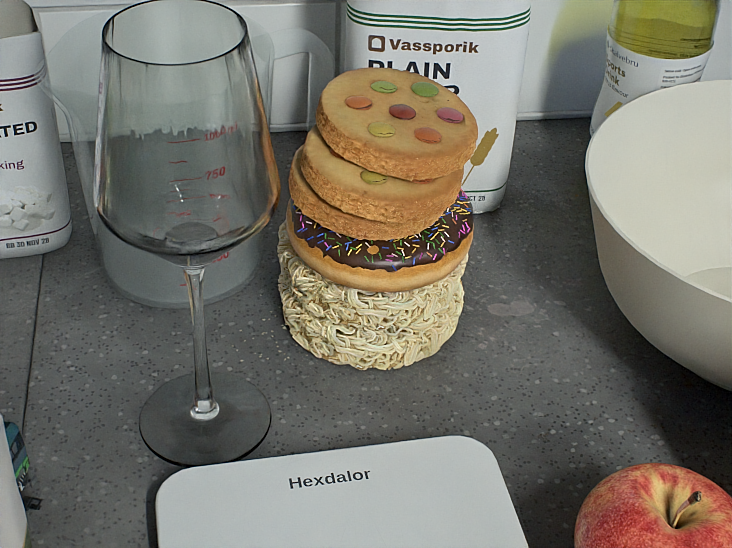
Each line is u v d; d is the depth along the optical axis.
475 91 0.713
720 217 0.740
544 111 0.874
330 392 0.646
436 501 0.565
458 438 0.598
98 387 0.643
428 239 0.617
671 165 0.728
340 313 0.640
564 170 0.824
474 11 0.680
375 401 0.641
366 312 0.633
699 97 0.716
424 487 0.572
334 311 0.642
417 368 0.663
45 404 0.631
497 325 0.693
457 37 0.691
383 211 0.590
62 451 0.606
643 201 0.723
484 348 0.677
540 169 0.824
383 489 0.570
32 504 0.567
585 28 0.835
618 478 0.520
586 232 0.768
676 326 0.594
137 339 0.674
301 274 0.645
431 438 0.597
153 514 0.576
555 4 0.820
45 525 0.569
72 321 0.684
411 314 0.642
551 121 0.874
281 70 0.822
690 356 0.604
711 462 0.615
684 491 0.514
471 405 0.641
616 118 0.683
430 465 0.583
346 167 0.601
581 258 0.746
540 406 0.642
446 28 0.686
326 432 0.622
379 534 0.549
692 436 0.629
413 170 0.592
